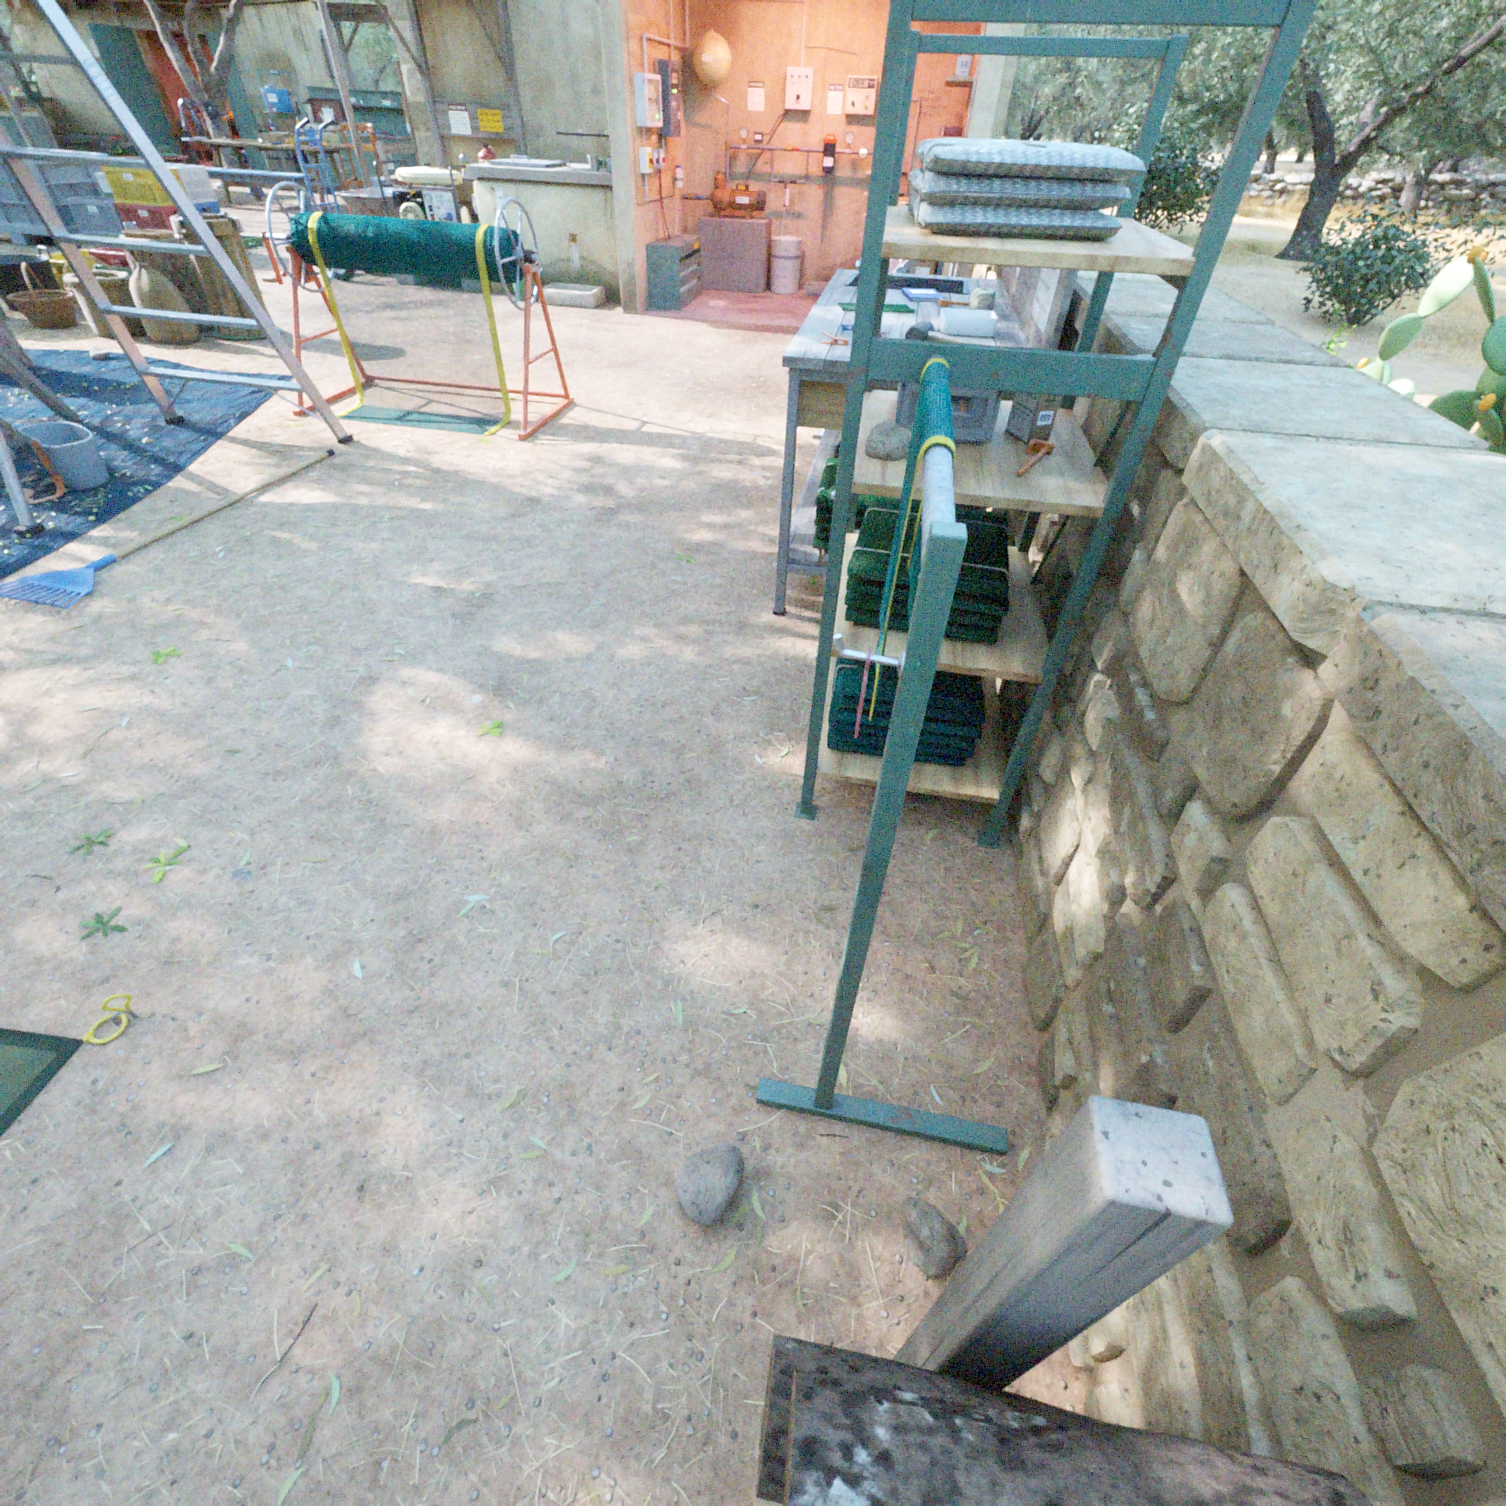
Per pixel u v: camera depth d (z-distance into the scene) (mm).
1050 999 1380
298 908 1631
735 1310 1111
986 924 1660
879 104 993
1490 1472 482
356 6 13405
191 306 5357
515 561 2913
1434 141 10122
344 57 14047
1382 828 619
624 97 5605
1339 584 728
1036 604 1731
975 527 1721
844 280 3099
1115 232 1141
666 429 4195
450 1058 1387
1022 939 1632
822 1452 482
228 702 2175
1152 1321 867
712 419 4366
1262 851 778
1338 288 6974
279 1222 1179
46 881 1668
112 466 3482
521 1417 1014
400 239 3744
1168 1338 828
